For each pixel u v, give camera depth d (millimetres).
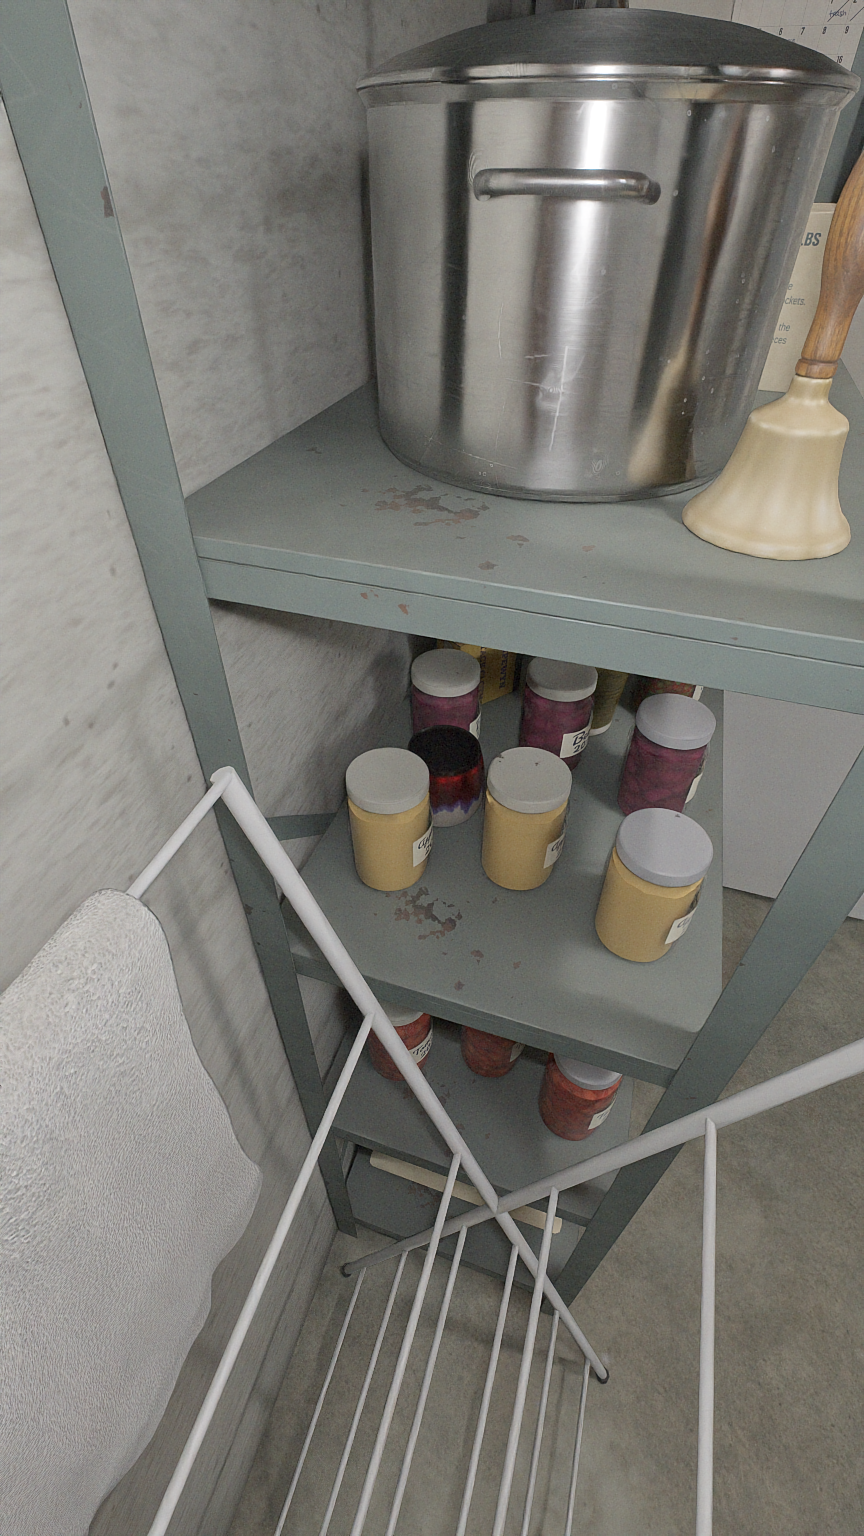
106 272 270
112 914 286
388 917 625
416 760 603
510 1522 963
